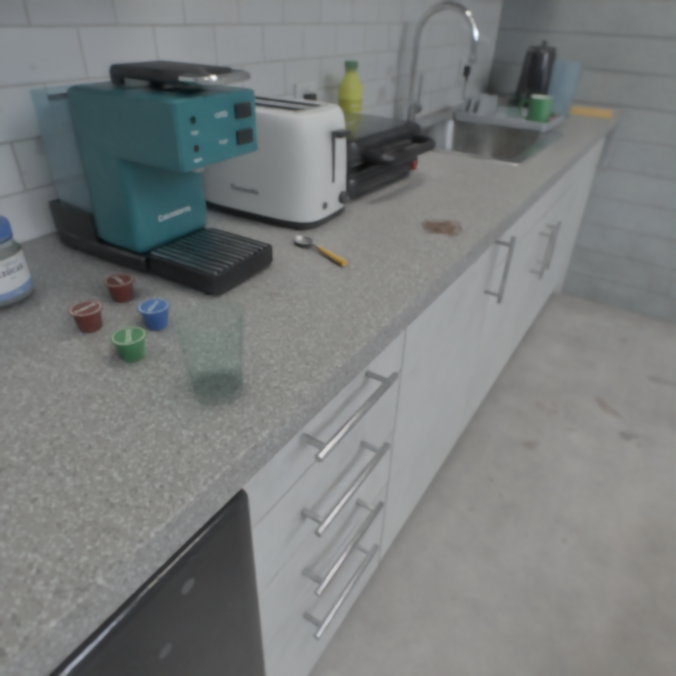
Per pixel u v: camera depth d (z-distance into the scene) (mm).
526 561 1380
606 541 1440
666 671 1159
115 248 754
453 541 1424
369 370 763
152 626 424
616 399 1975
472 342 1297
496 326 1502
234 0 1045
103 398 516
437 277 774
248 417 500
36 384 531
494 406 1917
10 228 643
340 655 1165
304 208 894
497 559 1382
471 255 889
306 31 1256
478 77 2313
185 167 611
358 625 1222
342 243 873
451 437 1453
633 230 2399
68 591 348
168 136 595
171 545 411
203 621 494
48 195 850
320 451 612
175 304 680
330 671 1136
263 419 498
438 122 1826
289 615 802
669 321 2491
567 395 1986
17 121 776
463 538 1433
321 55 1333
